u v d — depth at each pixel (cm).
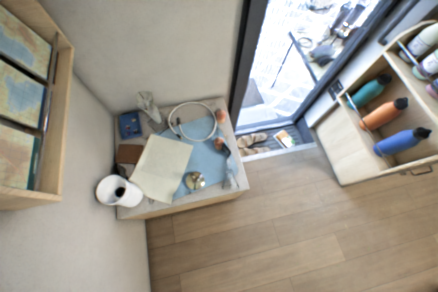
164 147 87.7
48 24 45.6
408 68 64.9
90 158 66.7
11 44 39.0
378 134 86.2
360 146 98.8
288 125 148.2
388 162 81.0
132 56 66.1
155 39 62.2
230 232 107.6
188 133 90.7
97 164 70.5
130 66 69.8
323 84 106.3
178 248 104.0
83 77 69.5
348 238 107.4
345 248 105.4
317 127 130.4
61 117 43.6
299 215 111.7
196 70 78.9
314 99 120.3
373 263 102.7
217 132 91.2
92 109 74.8
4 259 33.2
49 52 47.9
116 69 69.6
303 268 101.4
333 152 119.7
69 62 50.0
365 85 81.1
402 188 118.9
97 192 63.4
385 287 98.5
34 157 38.2
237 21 62.7
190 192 79.7
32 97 40.7
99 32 56.1
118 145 88.2
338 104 107.9
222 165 85.0
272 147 140.8
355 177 106.1
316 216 111.6
